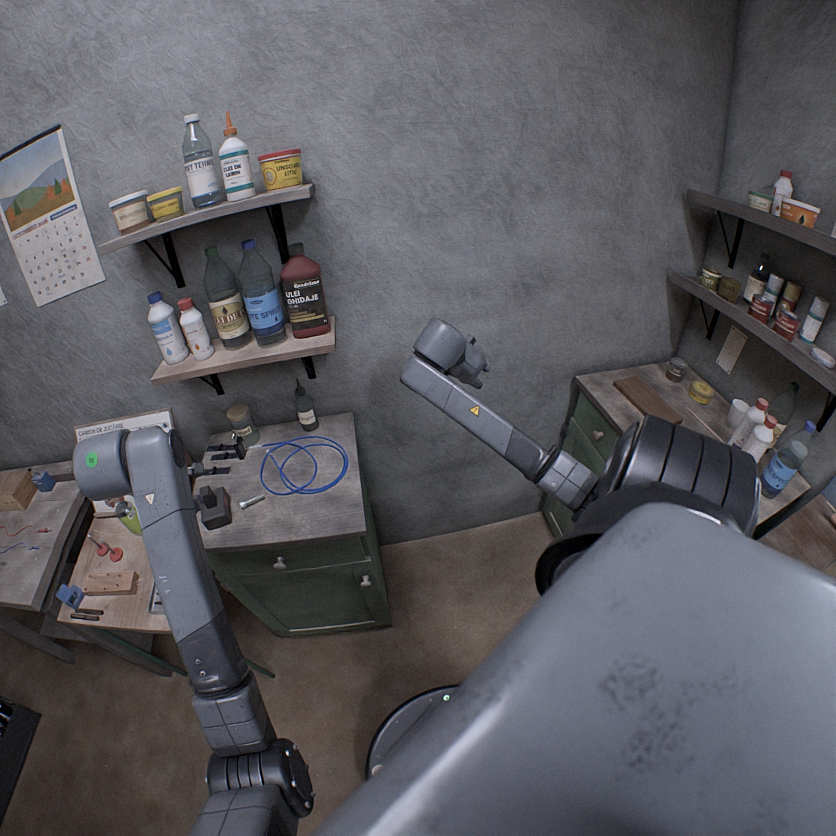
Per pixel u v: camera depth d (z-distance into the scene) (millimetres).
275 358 836
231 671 302
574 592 93
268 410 1124
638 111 708
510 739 62
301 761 300
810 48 363
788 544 572
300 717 1061
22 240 599
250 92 586
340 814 53
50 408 924
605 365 1269
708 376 1145
